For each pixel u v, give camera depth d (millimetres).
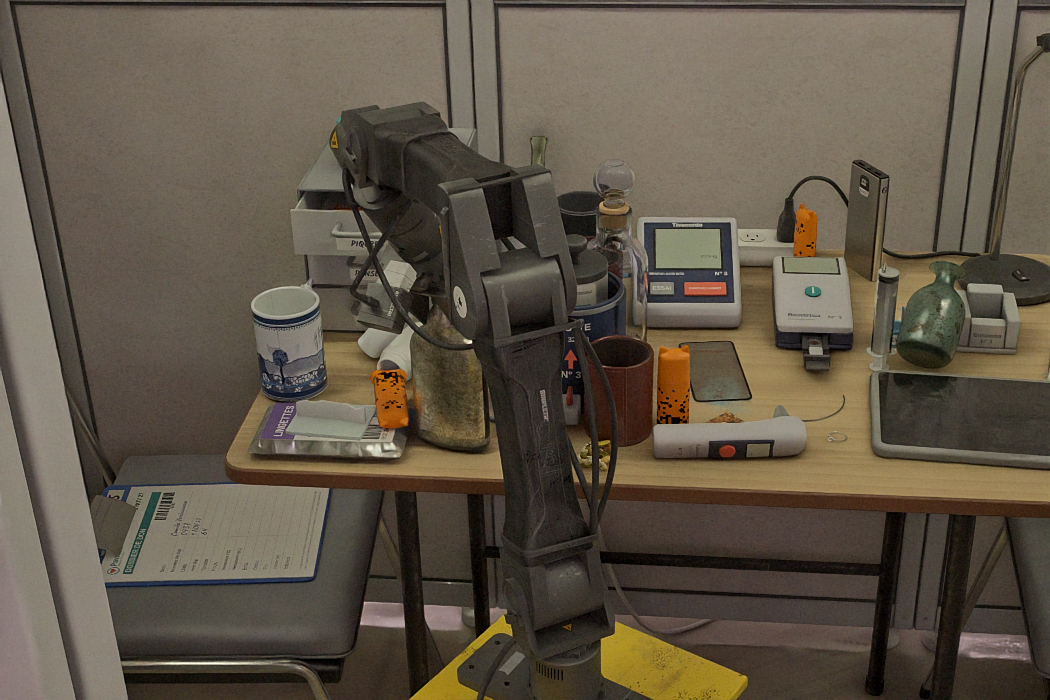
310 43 2074
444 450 1648
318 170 1852
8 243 607
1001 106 2000
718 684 1344
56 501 664
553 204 1203
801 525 2369
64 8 2090
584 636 1279
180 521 2022
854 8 1963
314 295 1734
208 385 2369
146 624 1841
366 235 1437
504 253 1210
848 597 2427
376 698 2385
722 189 2109
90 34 2104
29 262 621
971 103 2002
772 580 2428
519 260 1200
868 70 2003
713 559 2269
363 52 2071
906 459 1607
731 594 2448
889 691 2366
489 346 1202
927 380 1725
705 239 1924
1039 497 1539
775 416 1628
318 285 1865
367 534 2004
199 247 2250
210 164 2181
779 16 1981
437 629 2529
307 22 2059
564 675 1276
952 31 1965
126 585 1904
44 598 662
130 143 2179
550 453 1233
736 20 1990
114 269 2285
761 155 2078
